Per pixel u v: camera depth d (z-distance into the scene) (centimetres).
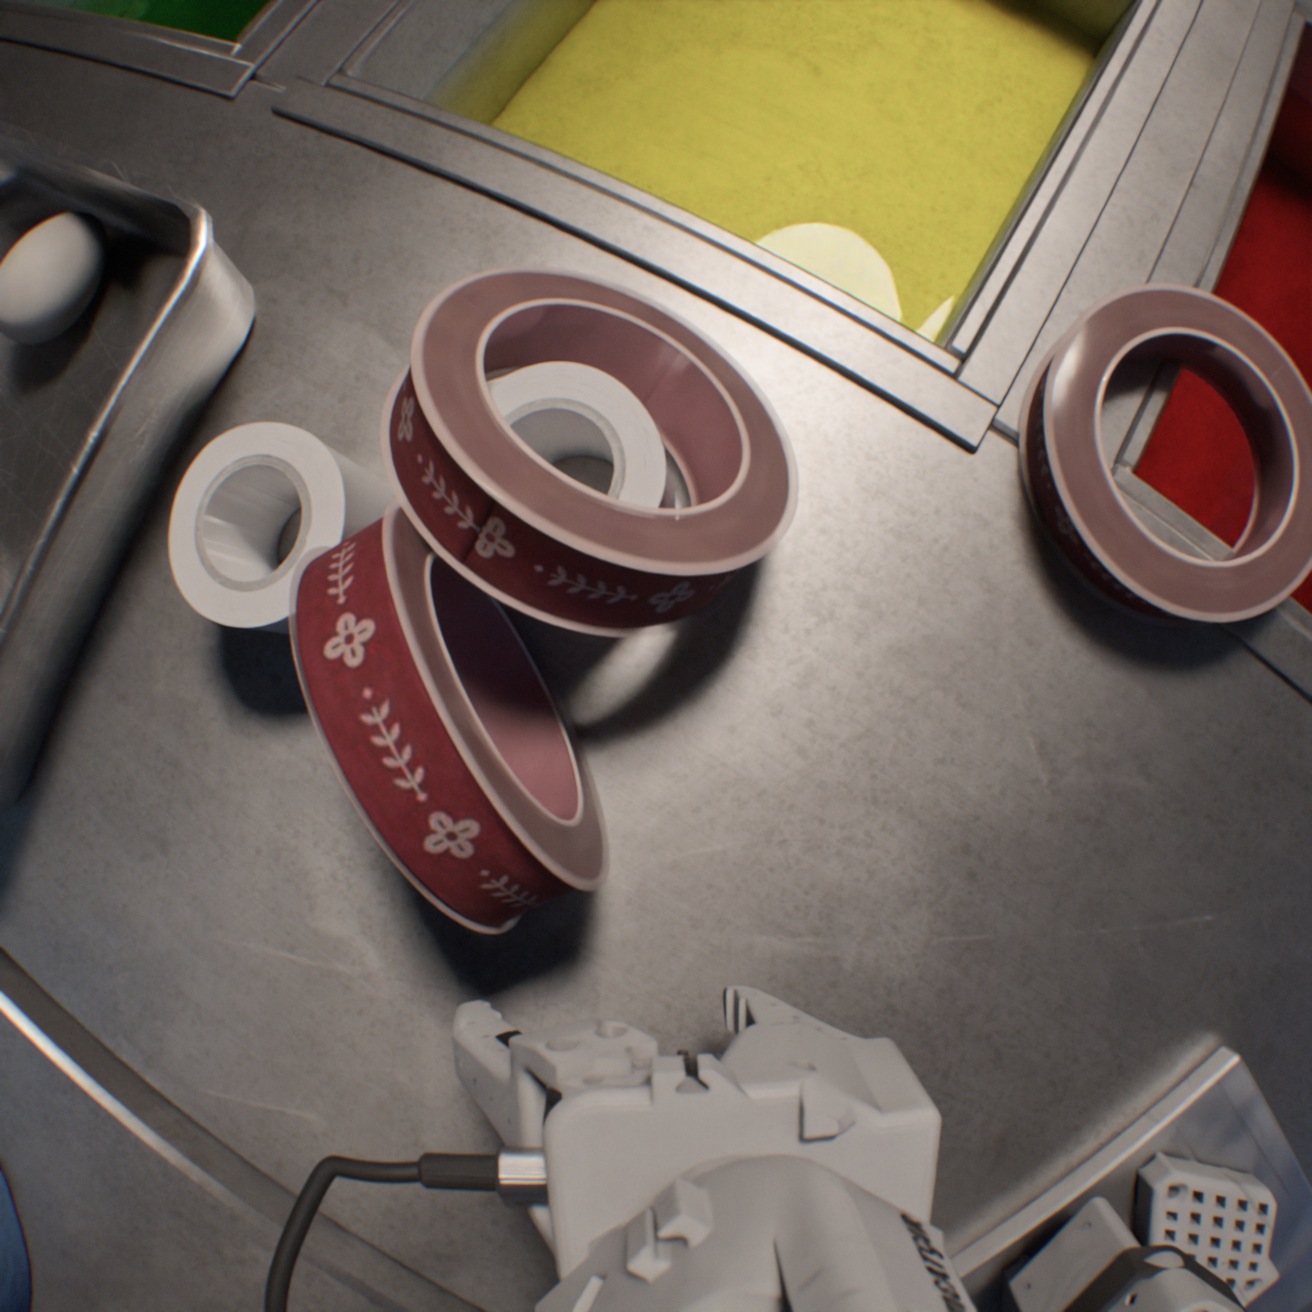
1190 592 25.2
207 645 29.4
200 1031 29.3
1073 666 28.1
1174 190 28.1
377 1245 28.9
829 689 28.4
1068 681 28.1
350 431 29.2
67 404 29.5
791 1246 10.1
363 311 29.3
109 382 29.5
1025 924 28.1
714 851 28.5
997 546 28.3
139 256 29.5
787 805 28.5
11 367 29.8
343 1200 29.0
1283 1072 27.5
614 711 28.7
